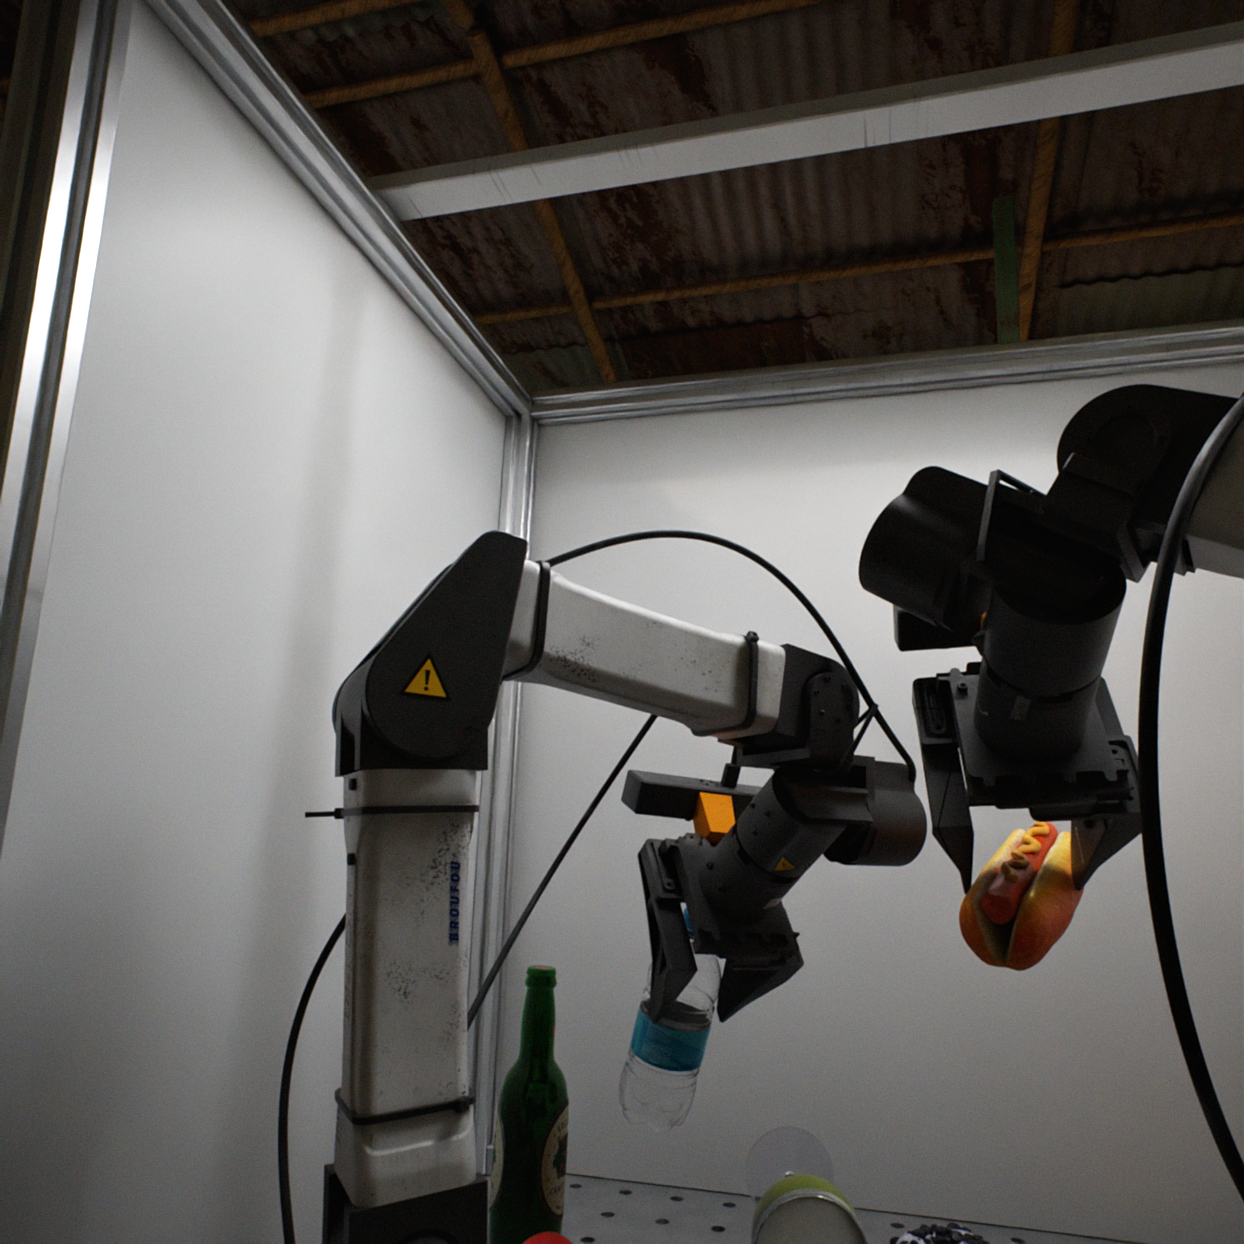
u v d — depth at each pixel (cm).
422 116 278.3
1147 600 84.2
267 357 62.1
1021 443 89.7
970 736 47.7
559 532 100.3
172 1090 52.9
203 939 55.5
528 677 49.6
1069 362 87.1
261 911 60.7
